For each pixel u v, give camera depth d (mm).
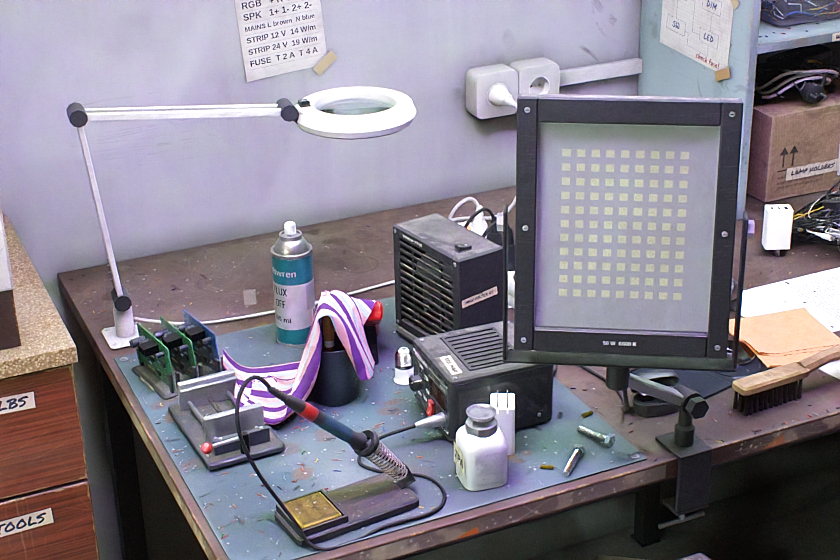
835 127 2619
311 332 1917
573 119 1645
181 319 2231
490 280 2028
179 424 1918
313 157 2526
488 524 1747
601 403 1974
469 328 1970
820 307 2229
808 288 2292
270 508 1753
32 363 1880
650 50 2695
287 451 1871
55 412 1938
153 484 2637
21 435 1929
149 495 2642
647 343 1721
